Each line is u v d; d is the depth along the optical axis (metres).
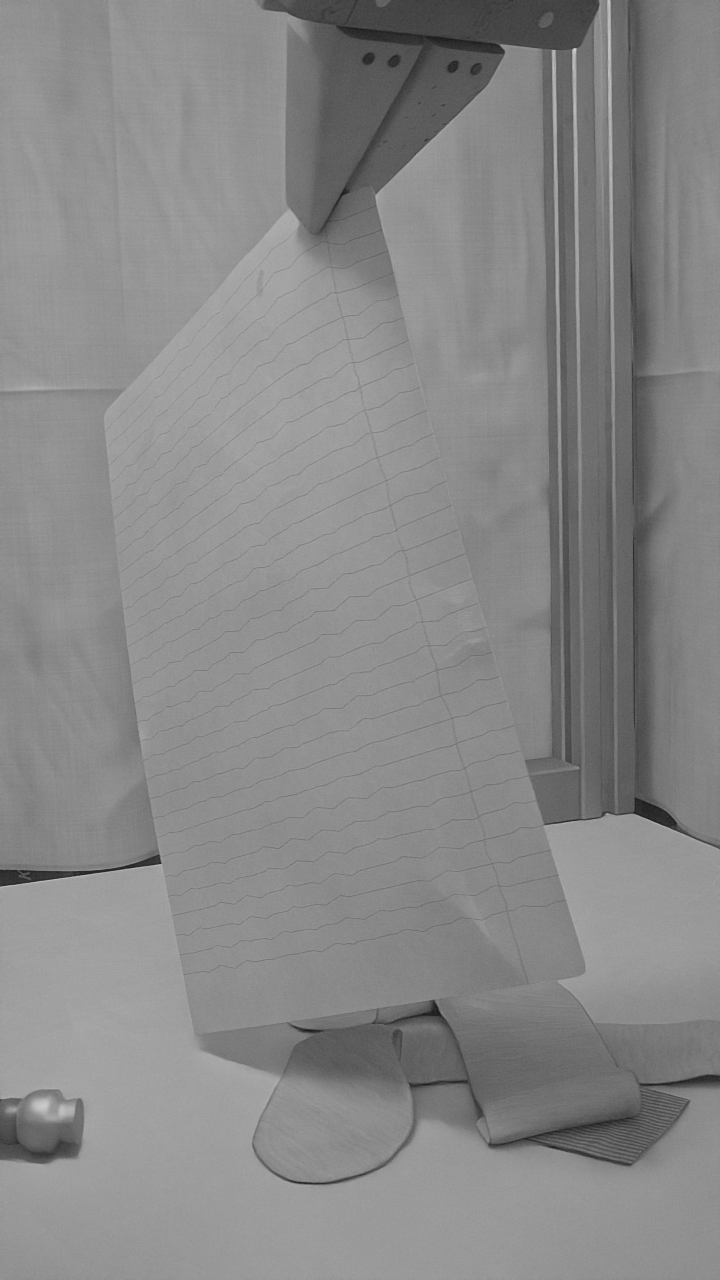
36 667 0.895
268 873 0.599
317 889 0.579
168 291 0.909
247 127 0.909
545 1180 0.527
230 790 0.612
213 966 0.632
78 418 0.880
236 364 0.583
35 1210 0.517
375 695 0.544
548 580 1.007
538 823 0.502
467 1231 0.496
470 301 0.966
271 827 0.594
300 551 0.563
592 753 0.985
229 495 0.593
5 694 0.901
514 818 0.508
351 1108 0.582
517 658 1.007
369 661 0.545
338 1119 0.573
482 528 0.989
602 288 0.957
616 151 0.939
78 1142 0.556
